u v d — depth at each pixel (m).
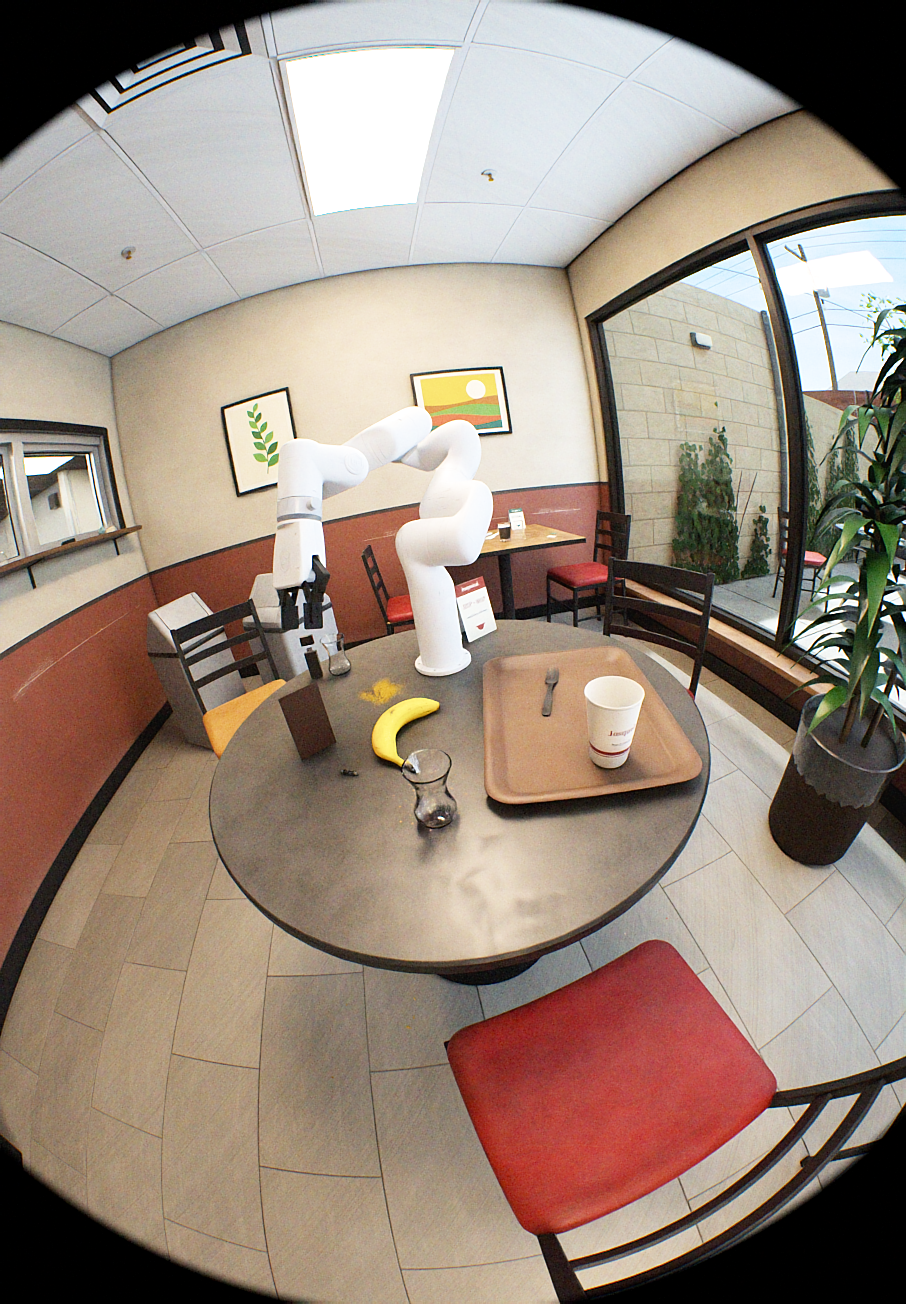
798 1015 0.406
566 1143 0.214
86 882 1.112
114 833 1.413
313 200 1.003
